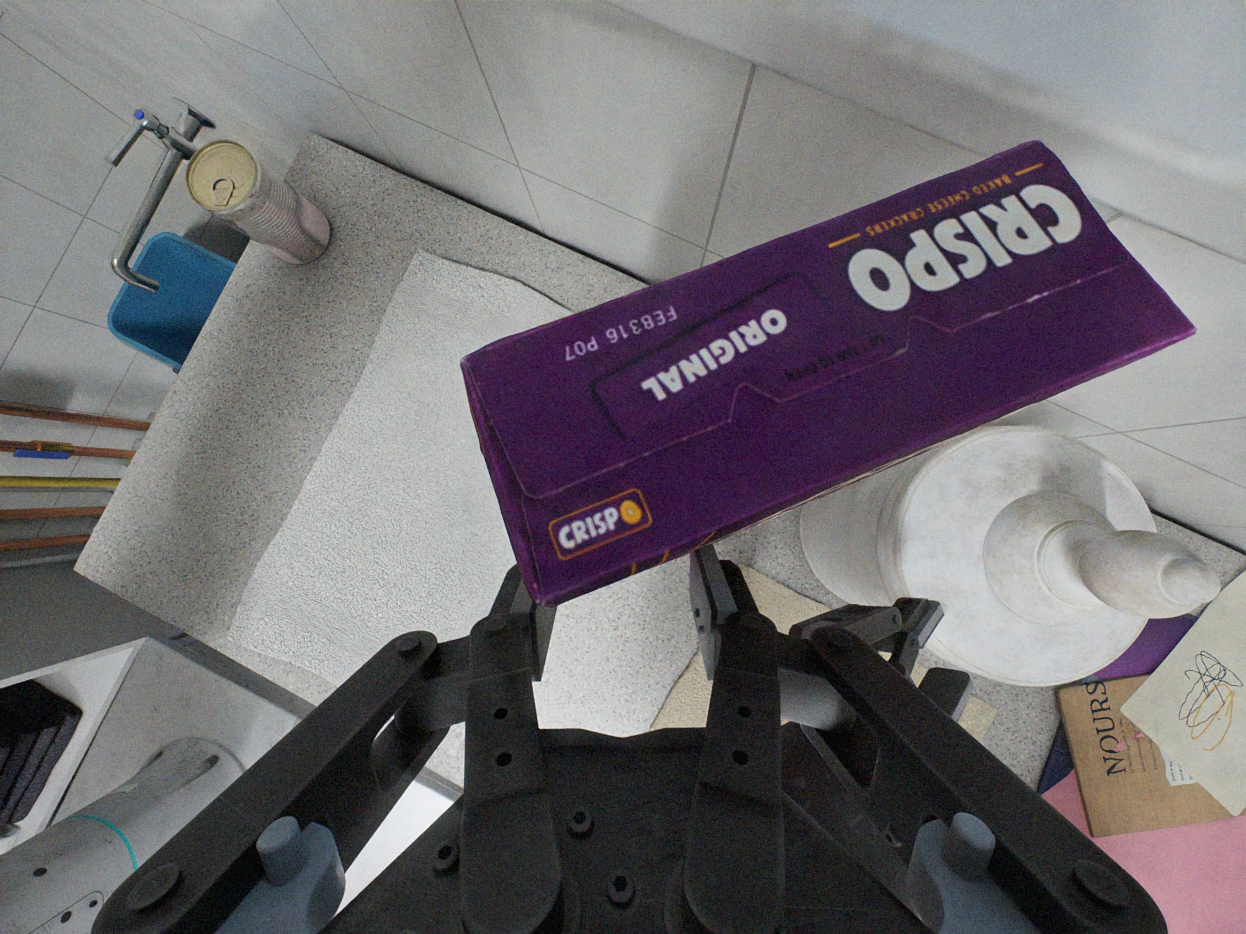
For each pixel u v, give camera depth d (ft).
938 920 0.216
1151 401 1.158
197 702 2.003
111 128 2.930
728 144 1.008
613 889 0.197
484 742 0.249
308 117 1.874
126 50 2.096
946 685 0.873
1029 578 0.916
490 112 1.290
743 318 0.358
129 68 2.301
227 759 1.954
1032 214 0.370
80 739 3.330
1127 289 0.352
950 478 1.036
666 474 0.332
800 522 1.673
